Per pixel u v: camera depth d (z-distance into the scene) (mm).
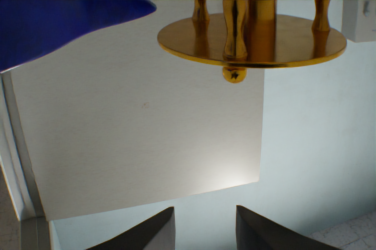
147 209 2161
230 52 127
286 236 95
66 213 1712
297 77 2099
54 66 1431
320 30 156
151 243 96
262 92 1720
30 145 1534
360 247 2520
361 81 2255
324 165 2441
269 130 2187
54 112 1506
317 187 2505
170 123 1664
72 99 1505
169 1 1447
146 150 1687
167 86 1591
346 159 2487
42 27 69
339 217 2723
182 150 1734
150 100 1596
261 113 1764
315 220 2643
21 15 64
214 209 2305
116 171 1691
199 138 1732
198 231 2342
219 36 150
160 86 1583
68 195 1677
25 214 1706
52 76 1445
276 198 2426
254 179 1914
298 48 136
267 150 2241
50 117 1510
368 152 2534
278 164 2312
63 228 2050
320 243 87
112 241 95
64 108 1511
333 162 2457
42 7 69
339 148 2422
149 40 1491
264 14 143
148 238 97
